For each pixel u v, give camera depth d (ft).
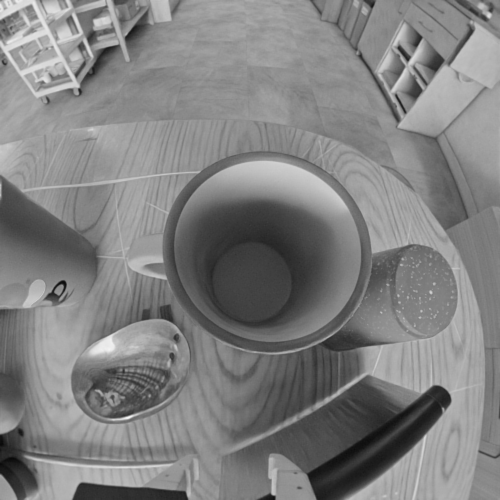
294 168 0.346
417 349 0.596
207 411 0.522
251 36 5.291
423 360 0.585
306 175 0.349
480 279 2.488
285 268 0.640
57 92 4.294
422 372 0.573
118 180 0.709
